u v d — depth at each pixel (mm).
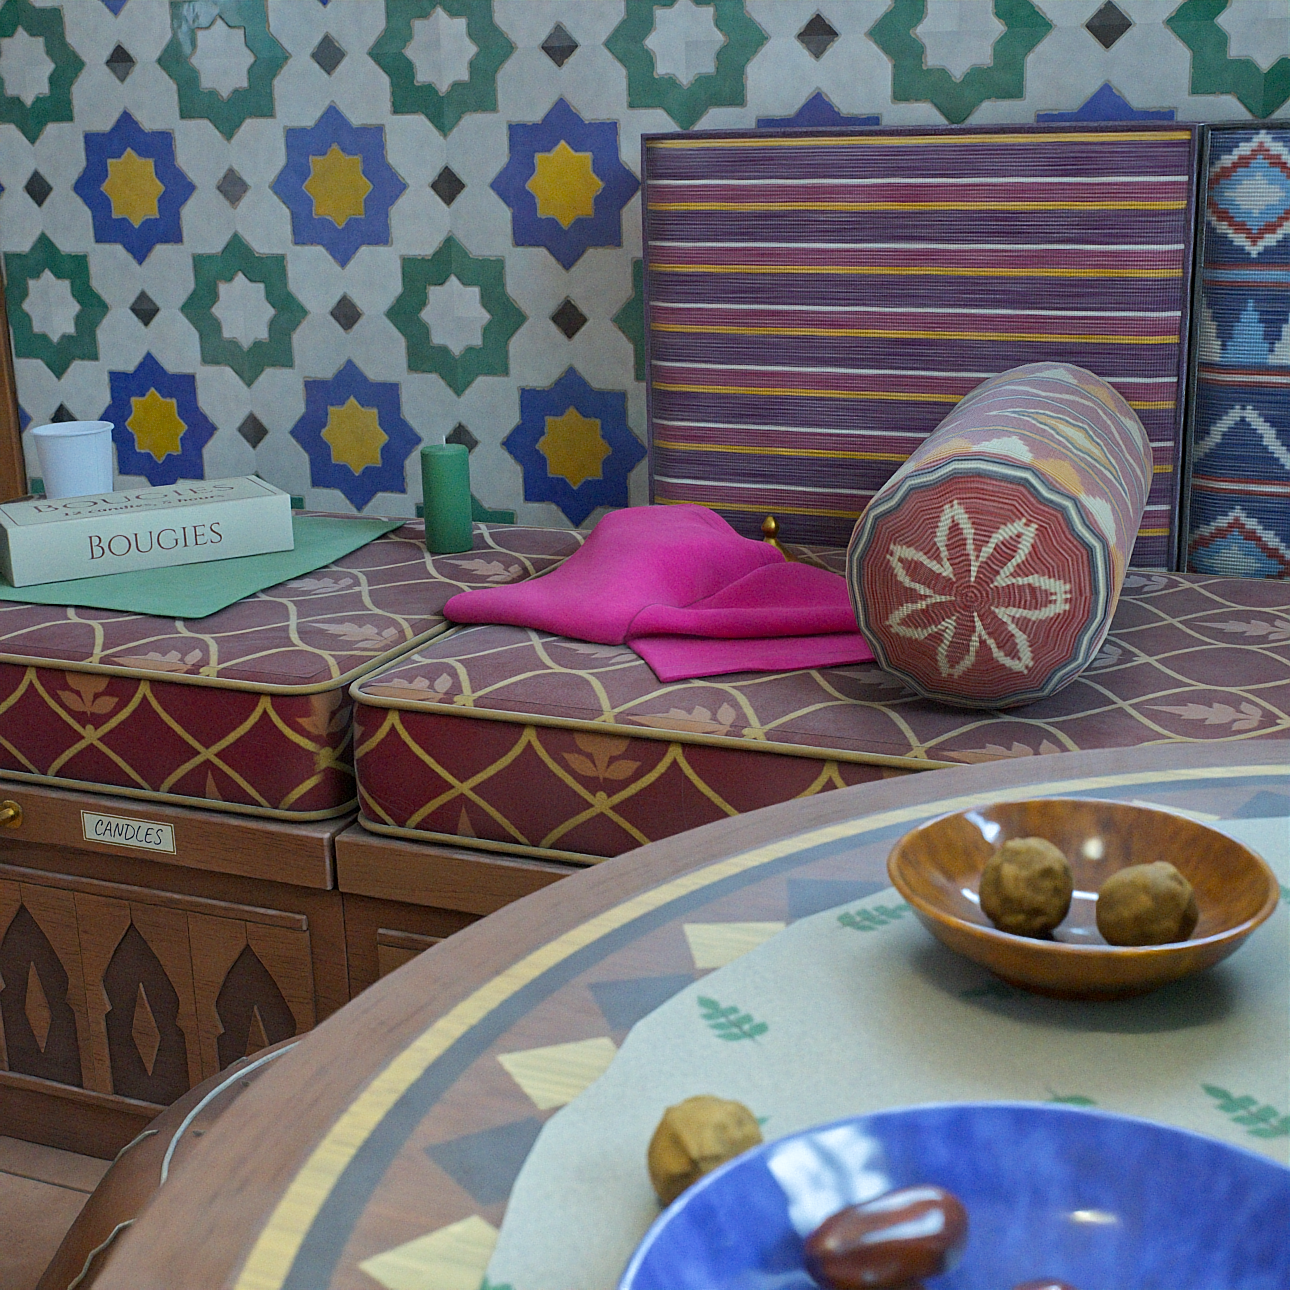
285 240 1994
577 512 1941
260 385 2055
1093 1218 428
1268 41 1566
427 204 1916
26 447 2209
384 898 1335
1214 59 1586
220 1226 473
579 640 1378
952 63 1672
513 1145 505
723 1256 405
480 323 1928
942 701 1197
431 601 1527
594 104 1816
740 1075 535
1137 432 1442
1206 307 1538
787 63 1731
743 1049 549
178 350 2086
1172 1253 417
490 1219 472
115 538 1593
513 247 1890
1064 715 1195
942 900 609
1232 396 1540
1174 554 1603
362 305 1977
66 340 2144
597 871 683
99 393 2145
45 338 2155
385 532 1726
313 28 1915
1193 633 1366
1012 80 1656
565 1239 460
